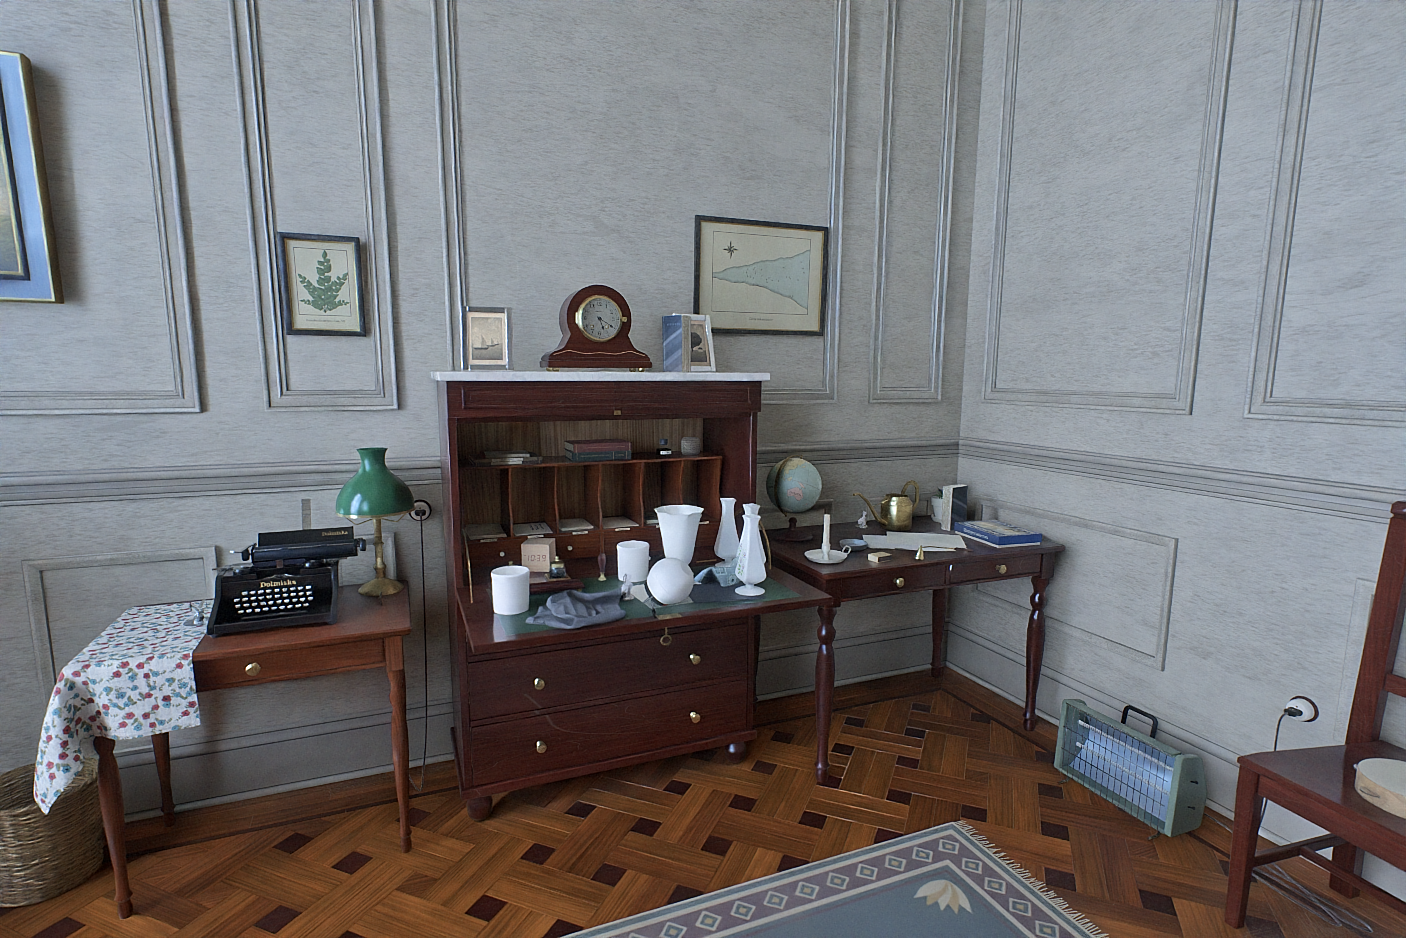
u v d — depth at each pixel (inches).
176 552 86.94
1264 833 86.82
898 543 106.68
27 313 79.07
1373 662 73.50
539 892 76.83
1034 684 110.36
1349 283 77.27
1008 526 111.36
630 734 93.65
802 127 110.82
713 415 91.82
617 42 98.62
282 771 94.79
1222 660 91.30
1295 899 76.72
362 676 97.65
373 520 89.64
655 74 101.18
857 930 71.53
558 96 96.70
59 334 80.36
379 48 88.10
